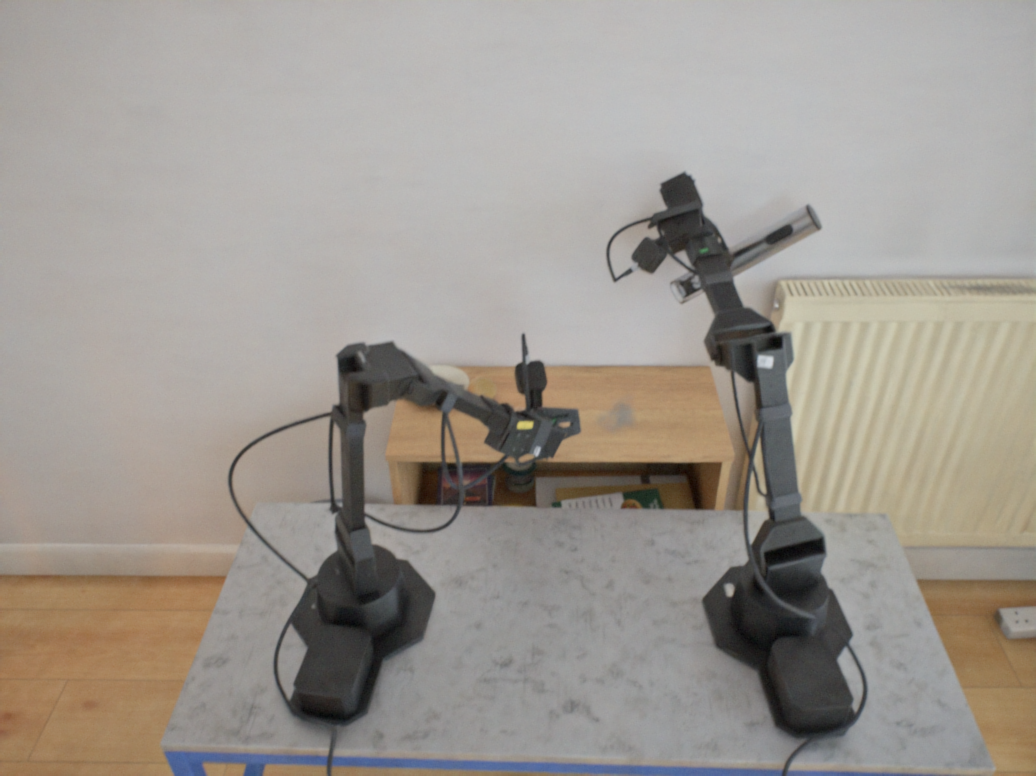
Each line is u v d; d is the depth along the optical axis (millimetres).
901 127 1447
